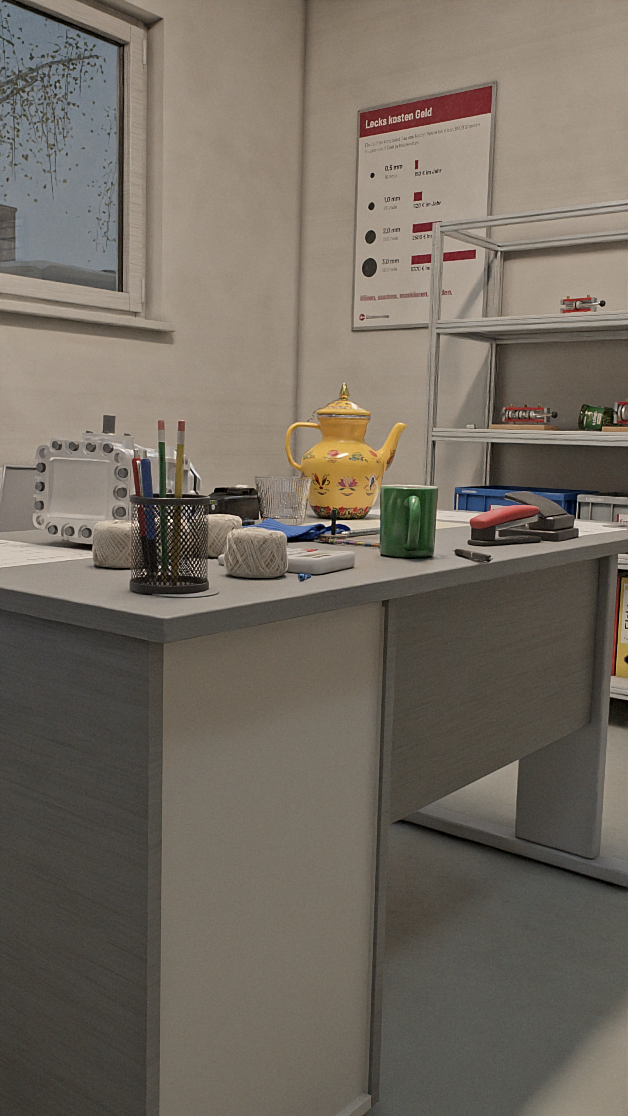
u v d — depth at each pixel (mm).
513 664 1778
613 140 3497
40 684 1048
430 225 3949
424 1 3905
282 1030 1179
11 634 1073
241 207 4059
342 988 1269
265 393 4275
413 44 3949
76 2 3436
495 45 3738
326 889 1221
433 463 3512
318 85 4240
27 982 1103
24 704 1068
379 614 1256
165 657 975
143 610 942
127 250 3723
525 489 3683
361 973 1300
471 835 2261
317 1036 1236
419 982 1690
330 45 4188
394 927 1876
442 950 1797
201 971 1058
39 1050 1099
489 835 2232
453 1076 1444
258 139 4099
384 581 1182
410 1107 1376
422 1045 1516
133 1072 1003
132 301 3747
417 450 4078
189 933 1038
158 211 3747
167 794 995
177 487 1017
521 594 1777
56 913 1061
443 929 1873
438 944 1818
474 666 1668
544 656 1874
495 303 3763
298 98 4264
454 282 3903
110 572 1181
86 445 1383
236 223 4045
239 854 1089
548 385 3712
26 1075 1117
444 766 1621
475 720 1688
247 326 4150
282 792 1137
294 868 1168
